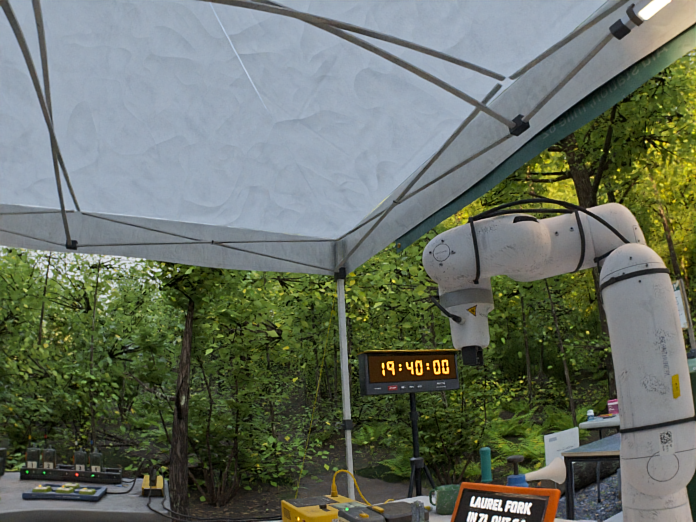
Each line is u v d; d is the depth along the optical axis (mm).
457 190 1646
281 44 1563
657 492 324
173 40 1571
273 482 5139
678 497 372
